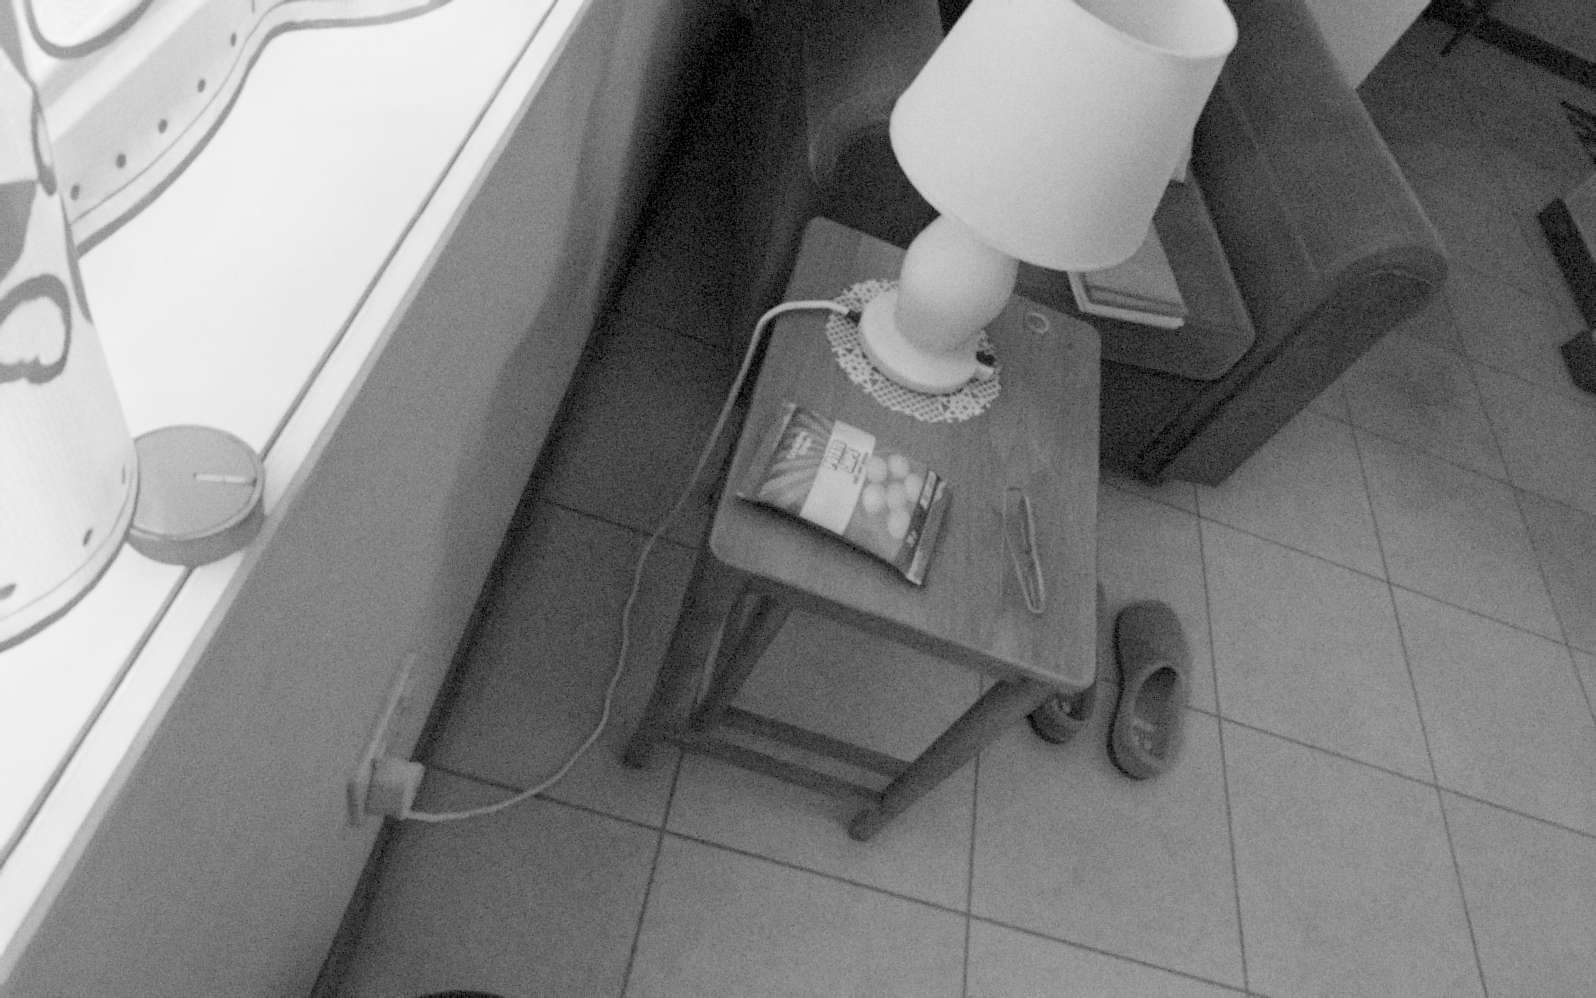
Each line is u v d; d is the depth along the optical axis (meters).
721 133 2.038
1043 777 1.436
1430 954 1.470
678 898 1.192
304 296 0.443
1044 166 0.767
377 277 0.463
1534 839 1.656
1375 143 1.454
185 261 0.434
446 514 0.840
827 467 0.881
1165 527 1.798
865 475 0.887
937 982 1.230
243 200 0.462
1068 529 0.989
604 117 0.976
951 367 1.033
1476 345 2.500
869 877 1.277
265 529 0.380
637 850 1.208
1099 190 0.779
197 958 0.541
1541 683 1.875
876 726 1.399
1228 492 1.903
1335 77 1.545
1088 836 1.406
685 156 1.963
